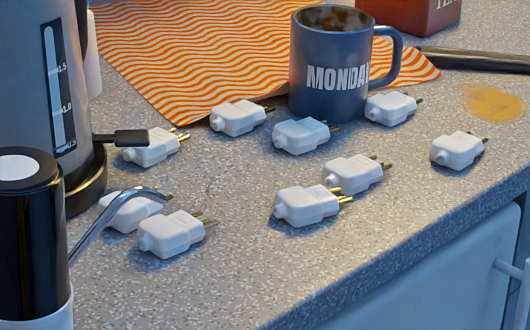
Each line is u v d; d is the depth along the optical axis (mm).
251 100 1119
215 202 962
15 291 724
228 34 1294
